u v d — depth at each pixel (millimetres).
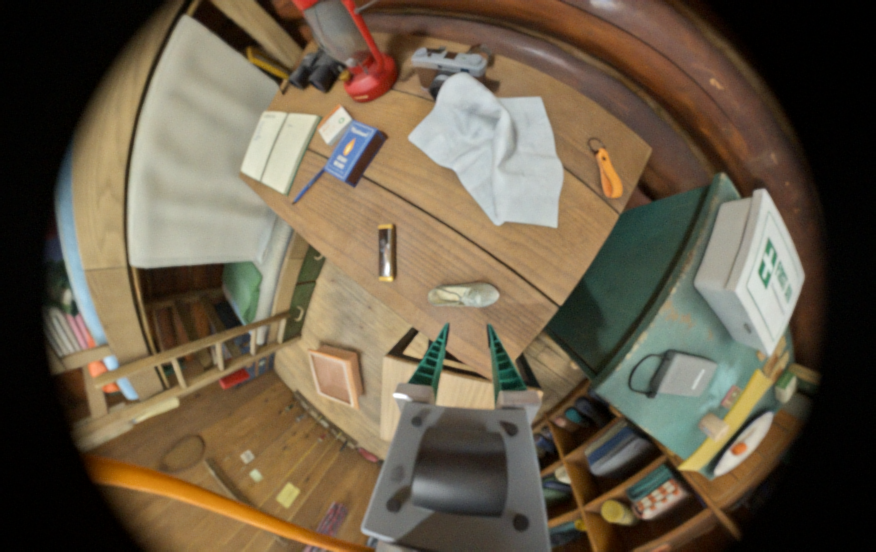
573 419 986
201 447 706
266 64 206
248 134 815
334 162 281
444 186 284
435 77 209
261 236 914
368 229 325
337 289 1384
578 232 247
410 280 323
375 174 305
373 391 1484
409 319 335
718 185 99
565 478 666
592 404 976
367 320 1363
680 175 180
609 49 106
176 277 804
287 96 320
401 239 314
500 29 183
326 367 1524
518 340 297
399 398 107
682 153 154
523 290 283
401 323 1300
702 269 123
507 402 94
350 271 348
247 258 994
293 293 1212
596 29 91
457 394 420
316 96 302
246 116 714
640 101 152
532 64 212
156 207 491
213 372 704
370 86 243
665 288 161
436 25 213
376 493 50
